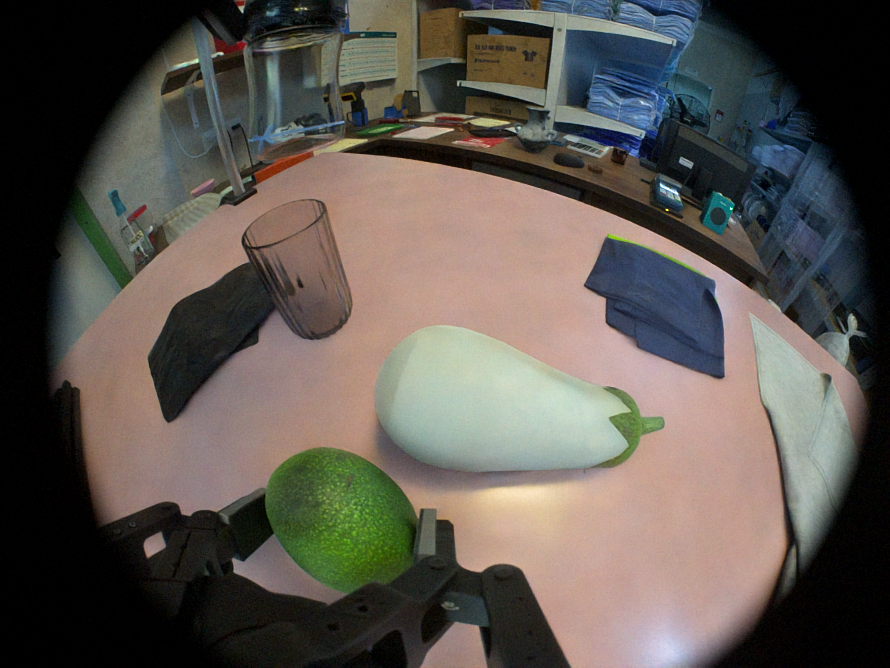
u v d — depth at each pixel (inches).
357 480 3.76
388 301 10.05
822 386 7.33
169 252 13.42
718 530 4.75
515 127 30.60
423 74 50.85
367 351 8.66
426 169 18.79
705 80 107.35
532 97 42.91
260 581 4.06
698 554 4.46
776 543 3.71
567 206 15.65
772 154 52.14
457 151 31.11
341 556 3.00
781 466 5.43
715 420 7.09
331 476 3.58
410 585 2.17
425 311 9.78
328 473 3.61
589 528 5.51
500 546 5.35
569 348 8.95
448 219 13.84
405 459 6.65
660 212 23.05
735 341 9.37
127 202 17.31
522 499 6.07
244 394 7.40
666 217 22.96
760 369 8.30
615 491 6.06
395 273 11.04
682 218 22.95
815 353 8.98
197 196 25.08
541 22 29.41
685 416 7.29
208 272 11.42
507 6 30.25
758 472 5.57
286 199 16.37
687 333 8.90
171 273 11.67
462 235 12.89
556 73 36.68
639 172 31.74
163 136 17.58
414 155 46.13
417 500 6.01
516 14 29.80
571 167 28.25
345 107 42.75
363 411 7.41
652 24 20.02
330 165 20.58
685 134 23.47
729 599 3.17
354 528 3.23
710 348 8.56
